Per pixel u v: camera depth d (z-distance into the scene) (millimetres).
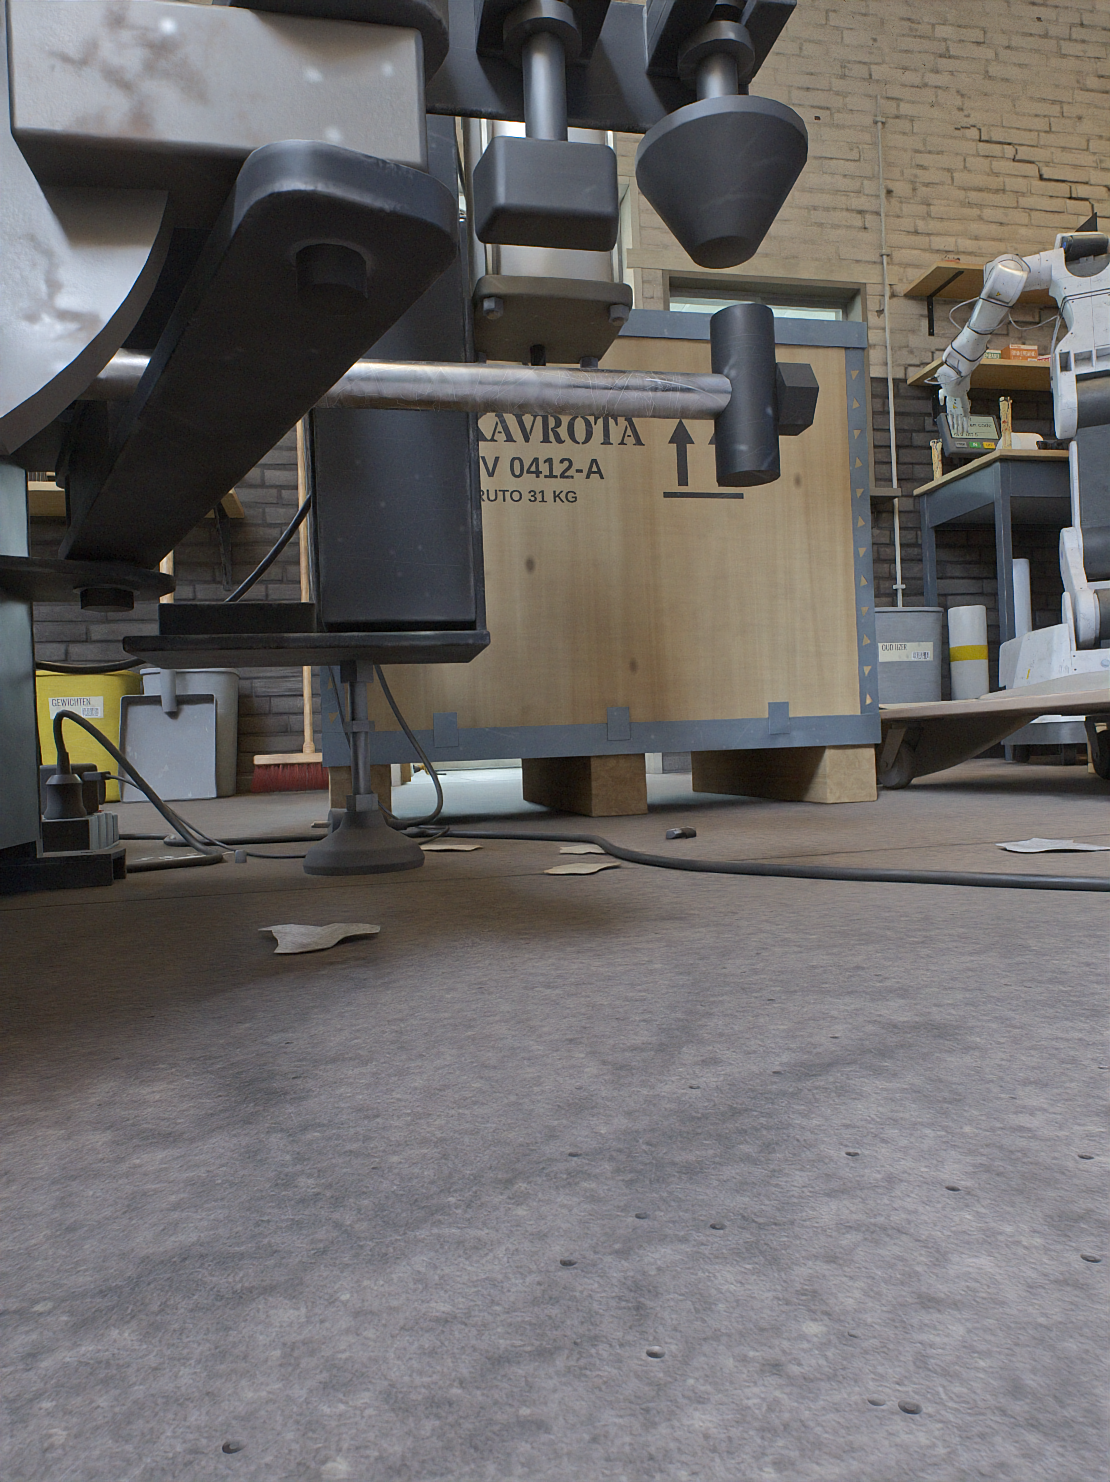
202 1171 222
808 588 1402
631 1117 243
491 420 1309
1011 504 3340
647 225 3428
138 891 734
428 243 294
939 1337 149
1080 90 3810
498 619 1307
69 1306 168
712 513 1373
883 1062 277
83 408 590
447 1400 139
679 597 1361
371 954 460
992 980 363
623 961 422
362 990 389
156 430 447
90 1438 134
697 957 424
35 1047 327
